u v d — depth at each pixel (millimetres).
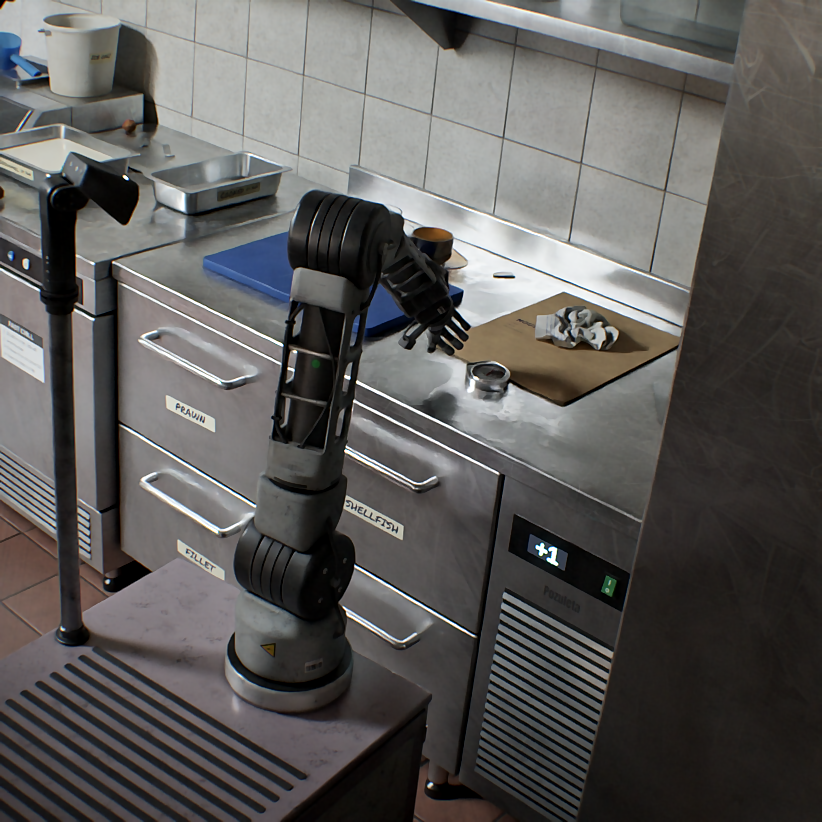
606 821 2048
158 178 2958
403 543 2310
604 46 2230
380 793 1886
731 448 1692
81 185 1602
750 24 1497
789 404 1616
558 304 2631
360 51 2975
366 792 1844
